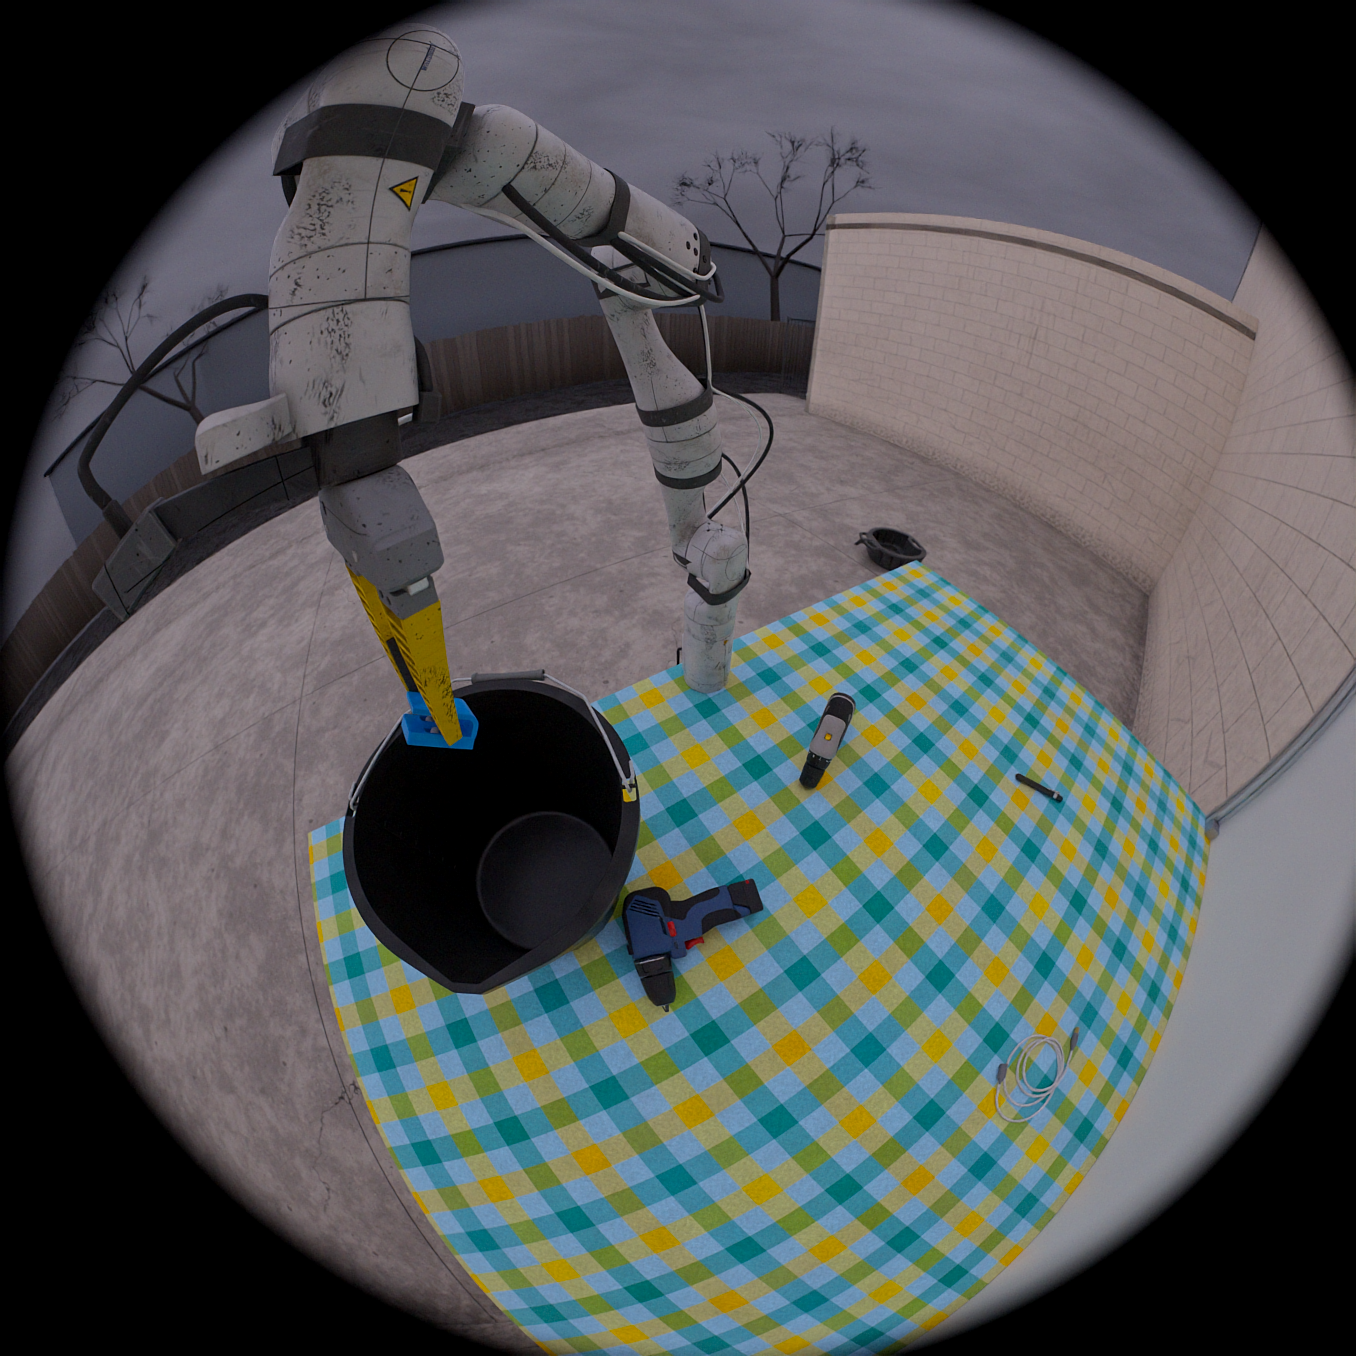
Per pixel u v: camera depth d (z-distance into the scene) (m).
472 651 1.996
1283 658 0.455
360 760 1.472
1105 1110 0.185
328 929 0.406
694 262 0.256
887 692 0.831
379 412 0.117
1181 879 0.444
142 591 0.056
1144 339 1.842
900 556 2.560
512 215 0.133
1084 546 3.724
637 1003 0.428
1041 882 0.520
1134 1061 0.226
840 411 6.074
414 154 0.050
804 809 0.645
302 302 0.066
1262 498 0.764
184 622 2.142
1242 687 0.685
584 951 0.473
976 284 3.139
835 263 4.484
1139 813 0.582
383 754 0.376
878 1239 0.147
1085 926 0.444
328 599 2.329
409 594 0.153
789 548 2.825
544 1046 0.369
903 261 3.680
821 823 0.627
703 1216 0.205
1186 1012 0.219
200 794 1.106
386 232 0.071
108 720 1.103
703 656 0.742
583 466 3.967
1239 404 1.173
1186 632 1.526
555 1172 0.236
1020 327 3.054
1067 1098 0.236
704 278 0.258
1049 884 0.515
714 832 0.614
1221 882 0.355
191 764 1.201
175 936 0.556
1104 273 1.745
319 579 2.534
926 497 3.914
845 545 2.921
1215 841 0.458
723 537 0.590
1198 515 2.087
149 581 0.058
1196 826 0.521
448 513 3.238
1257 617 0.693
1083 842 0.560
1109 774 0.664
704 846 0.597
